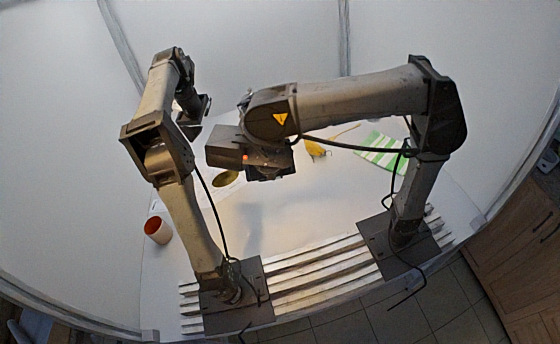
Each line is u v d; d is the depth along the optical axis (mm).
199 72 1043
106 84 689
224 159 339
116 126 729
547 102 271
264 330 1158
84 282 386
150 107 319
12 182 254
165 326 510
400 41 716
